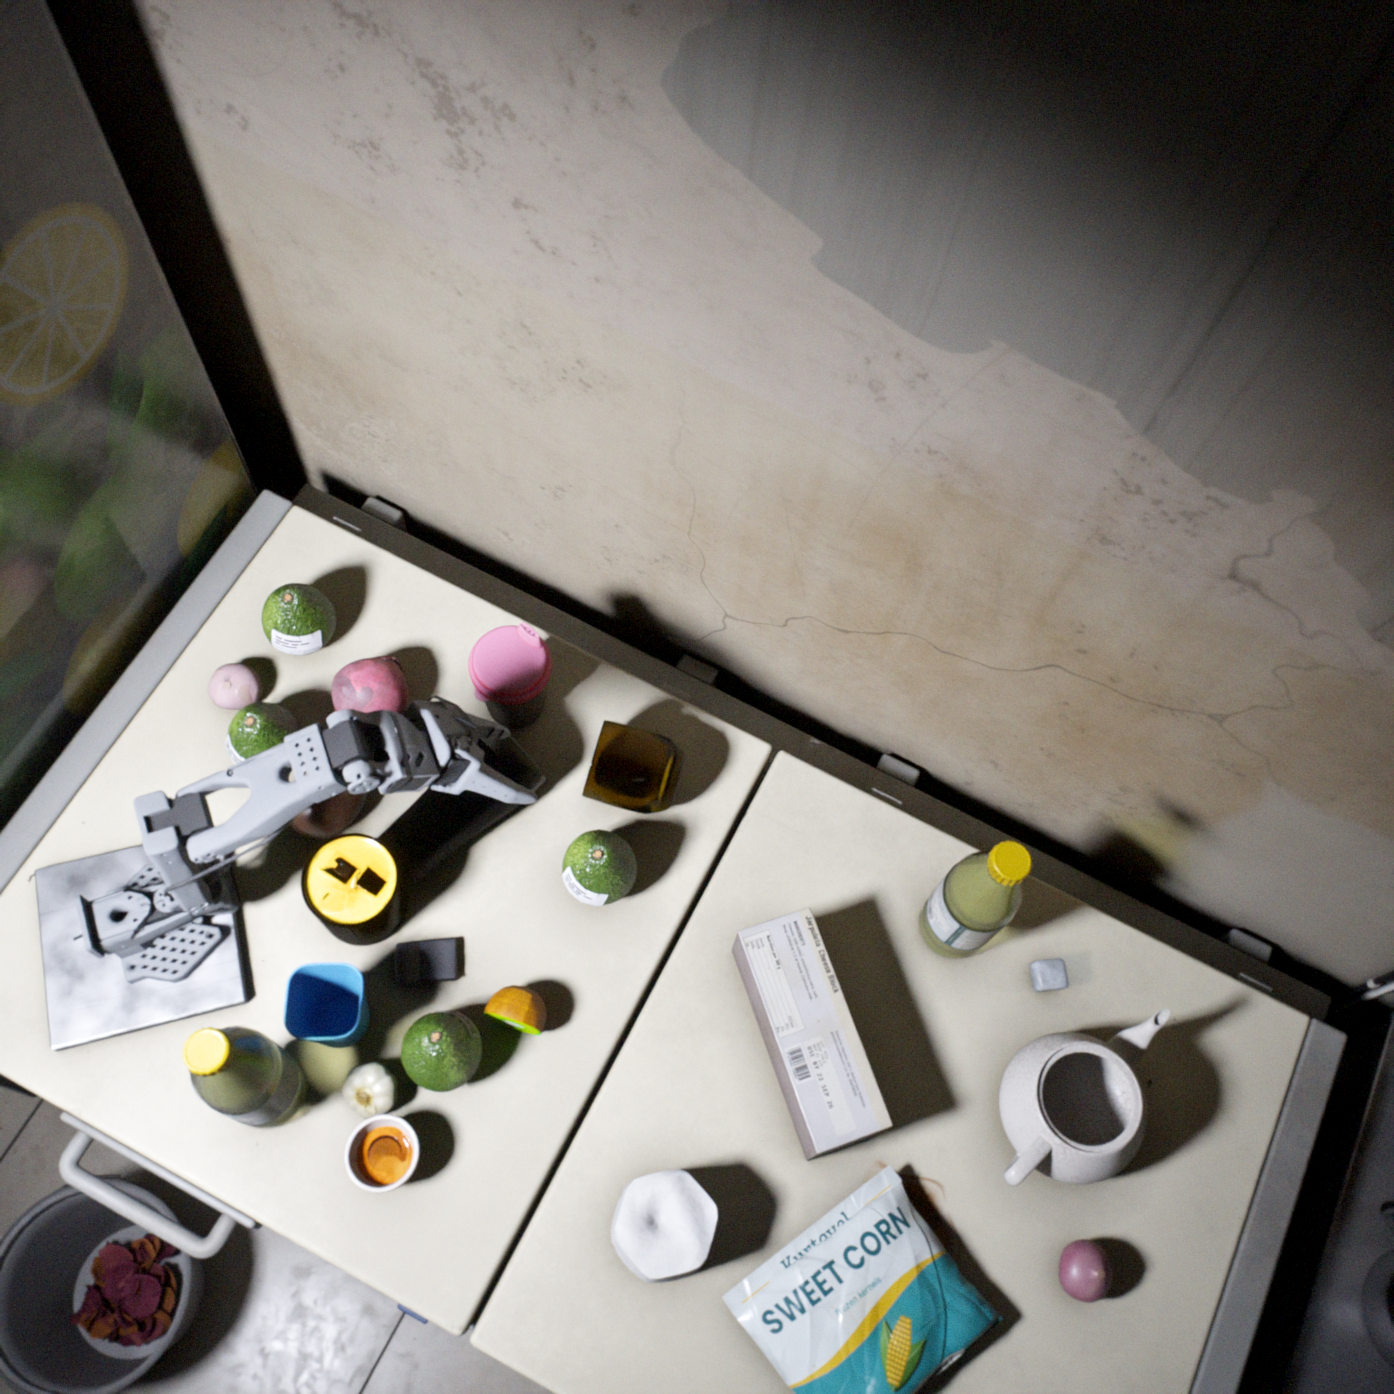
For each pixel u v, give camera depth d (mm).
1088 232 823
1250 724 1178
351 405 1476
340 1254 1250
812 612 1376
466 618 1501
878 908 1409
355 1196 1270
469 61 955
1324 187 727
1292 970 1543
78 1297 1984
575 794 1432
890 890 1417
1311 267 772
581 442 1312
